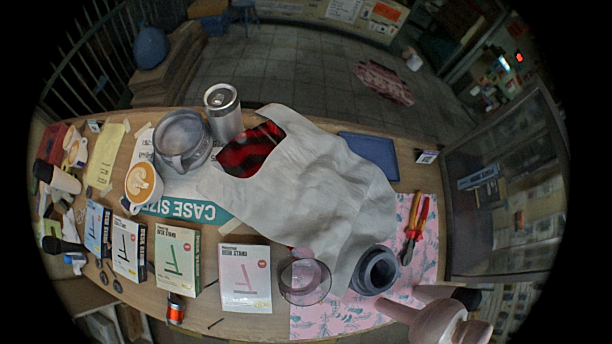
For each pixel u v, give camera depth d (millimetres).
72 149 220
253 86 1570
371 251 304
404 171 446
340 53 1981
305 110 1572
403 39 2716
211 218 330
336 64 1879
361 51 2104
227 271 270
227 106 275
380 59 2135
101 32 961
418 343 130
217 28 1654
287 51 1822
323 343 954
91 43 893
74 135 238
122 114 354
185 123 349
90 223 211
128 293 217
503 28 724
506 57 1040
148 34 714
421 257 374
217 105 277
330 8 1768
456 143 408
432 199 435
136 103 1044
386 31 1970
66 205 197
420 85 2153
